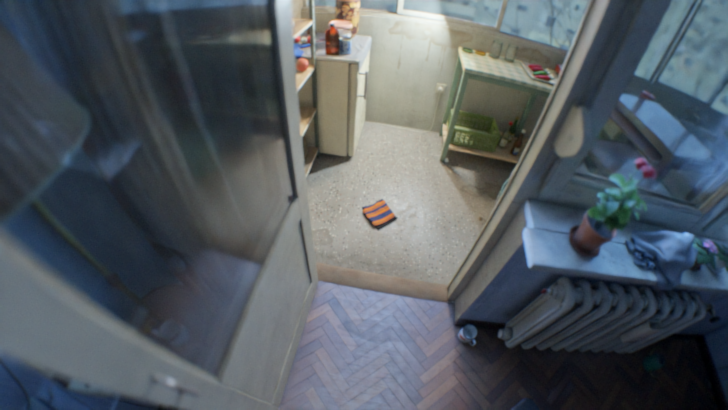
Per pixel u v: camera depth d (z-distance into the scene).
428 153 2.540
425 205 2.147
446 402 1.293
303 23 1.535
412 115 2.676
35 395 0.532
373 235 1.959
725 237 0.842
